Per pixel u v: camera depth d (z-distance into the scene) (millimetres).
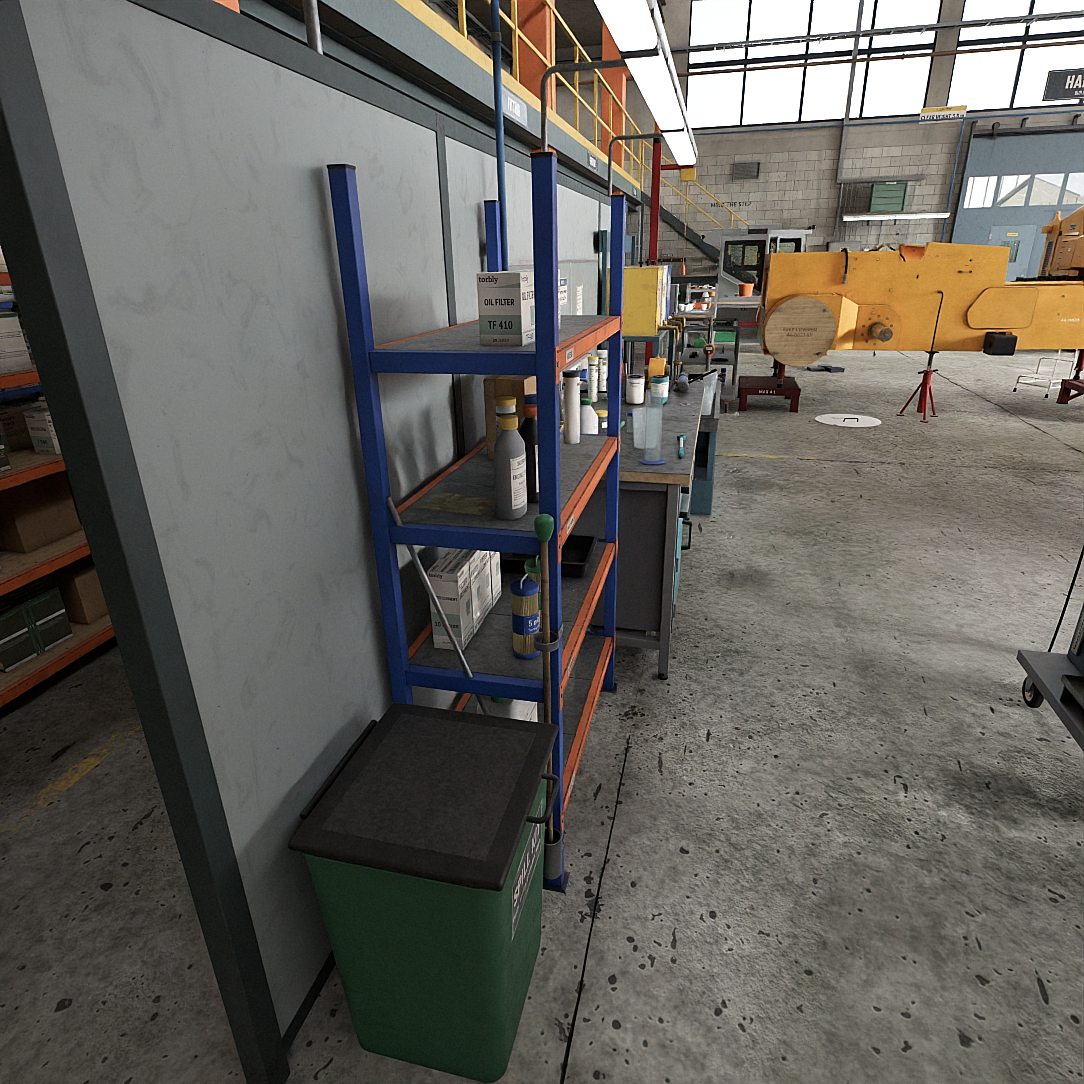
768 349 6843
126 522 953
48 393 881
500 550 1558
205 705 1140
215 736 1170
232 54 1091
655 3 1930
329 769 1552
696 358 7721
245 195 1144
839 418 7203
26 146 780
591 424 2532
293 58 1235
